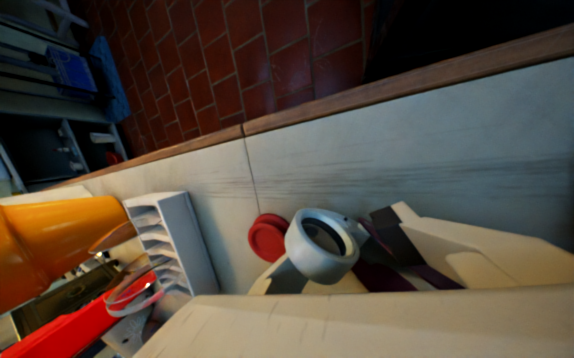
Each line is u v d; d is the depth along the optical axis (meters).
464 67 0.050
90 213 0.190
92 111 1.655
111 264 0.330
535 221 0.053
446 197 0.063
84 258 0.185
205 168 0.122
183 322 0.056
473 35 0.377
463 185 0.059
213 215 0.136
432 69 0.054
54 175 1.376
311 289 0.111
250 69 0.848
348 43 0.634
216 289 0.166
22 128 1.234
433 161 0.061
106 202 0.213
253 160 0.100
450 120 0.055
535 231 0.053
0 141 0.975
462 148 0.056
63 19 1.273
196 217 0.149
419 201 0.067
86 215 0.186
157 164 0.152
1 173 1.004
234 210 0.122
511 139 0.050
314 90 0.743
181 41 0.990
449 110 0.055
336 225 0.071
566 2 0.303
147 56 1.165
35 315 0.225
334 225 0.072
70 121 1.322
